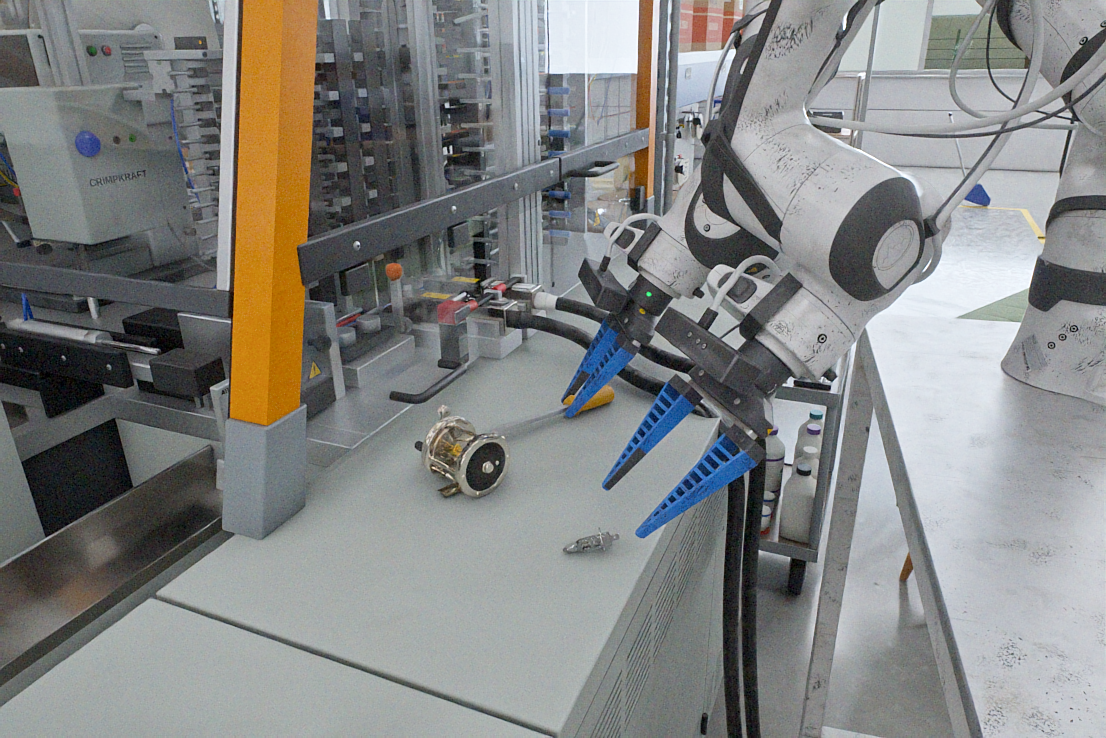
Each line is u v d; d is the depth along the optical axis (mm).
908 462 748
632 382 1022
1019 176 8676
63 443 1017
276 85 678
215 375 899
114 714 543
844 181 559
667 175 2320
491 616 629
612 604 639
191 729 529
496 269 1607
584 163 1356
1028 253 5600
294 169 707
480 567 688
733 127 616
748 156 608
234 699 553
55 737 525
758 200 602
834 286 621
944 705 1825
